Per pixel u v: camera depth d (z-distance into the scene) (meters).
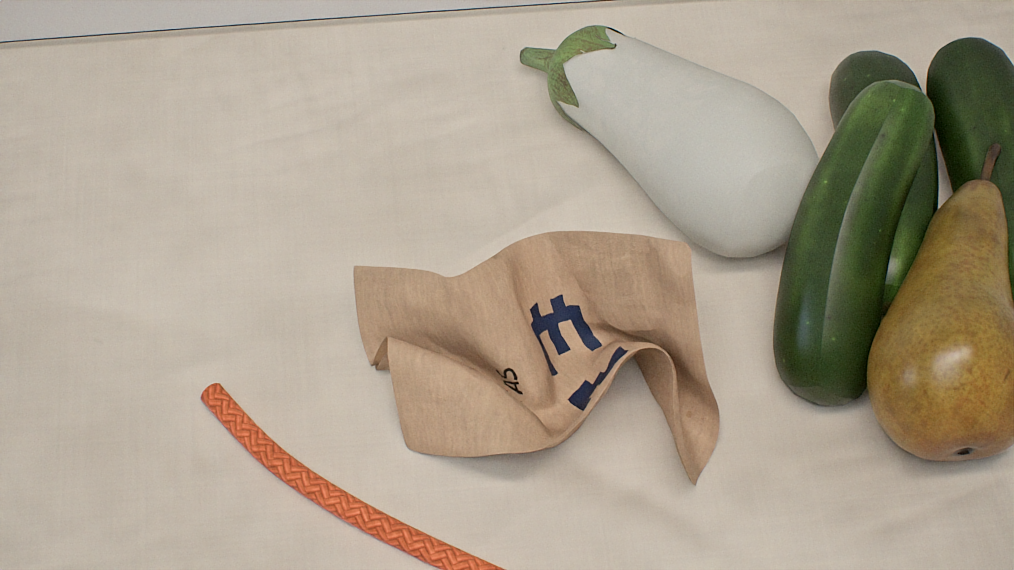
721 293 0.948
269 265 0.956
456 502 0.876
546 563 0.858
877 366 0.861
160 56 1.040
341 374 0.918
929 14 1.064
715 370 0.921
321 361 0.922
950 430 0.842
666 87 0.941
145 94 1.024
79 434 0.896
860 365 0.883
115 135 1.006
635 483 0.883
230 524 0.868
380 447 0.893
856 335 0.880
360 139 1.006
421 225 0.972
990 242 0.884
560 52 0.984
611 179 0.991
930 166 0.944
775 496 0.879
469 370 0.878
